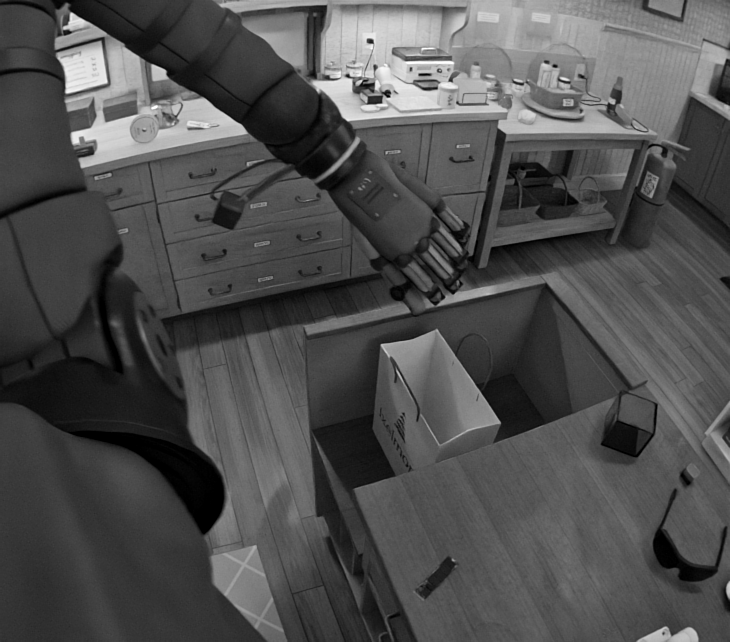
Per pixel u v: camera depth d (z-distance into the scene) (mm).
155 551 156
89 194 222
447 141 2107
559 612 649
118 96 1926
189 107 1965
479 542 736
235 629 217
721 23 2705
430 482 811
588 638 615
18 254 189
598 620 634
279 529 1665
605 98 2946
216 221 443
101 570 109
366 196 450
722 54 2910
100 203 233
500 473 825
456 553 723
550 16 2350
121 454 168
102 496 147
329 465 1186
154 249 1960
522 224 2751
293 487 1785
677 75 2968
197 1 311
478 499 790
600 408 927
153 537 159
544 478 818
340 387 1178
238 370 2158
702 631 594
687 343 2401
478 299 1118
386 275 488
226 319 2372
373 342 1111
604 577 685
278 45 1952
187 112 1922
